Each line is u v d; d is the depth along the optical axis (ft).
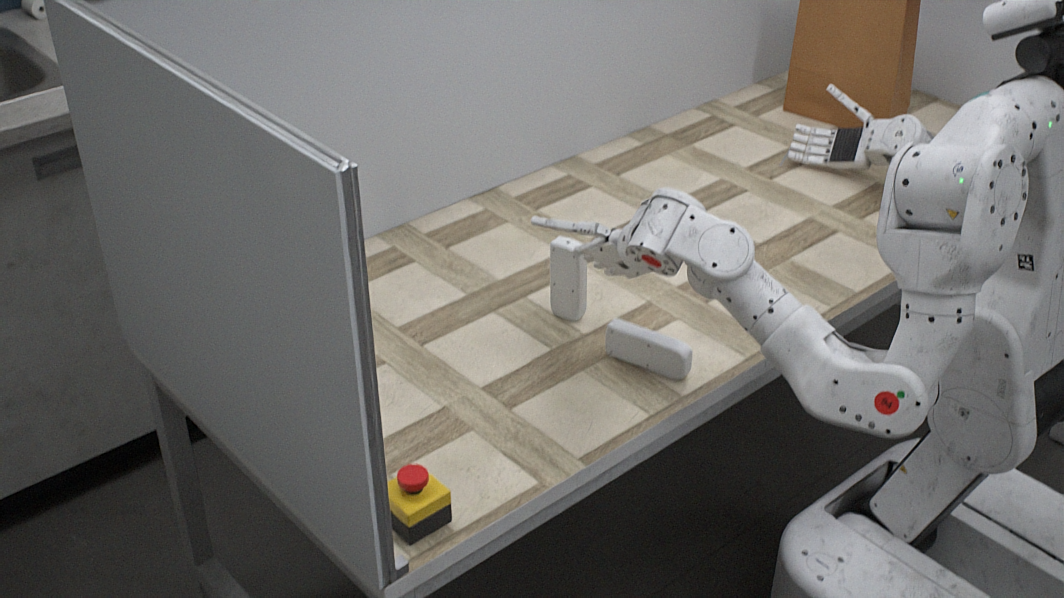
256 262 4.404
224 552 8.041
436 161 7.130
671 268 5.115
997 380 5.325
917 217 4.719
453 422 5.549
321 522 4.885
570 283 6.119
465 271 6.693
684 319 6.272
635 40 7.878
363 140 6.691
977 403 5.458
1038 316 5.237
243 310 4.687
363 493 4.424
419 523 4.843
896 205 4.756
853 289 6.515
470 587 7.763
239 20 5.861
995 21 4.875
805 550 6.321
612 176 7.681
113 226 5.589
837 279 6.603
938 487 6.062
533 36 7.241
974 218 4.436
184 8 5.641
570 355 6.000
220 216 4.512
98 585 7.792
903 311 4.721
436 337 6.141
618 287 6.543
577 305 6.168
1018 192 4.573
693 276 5.120
